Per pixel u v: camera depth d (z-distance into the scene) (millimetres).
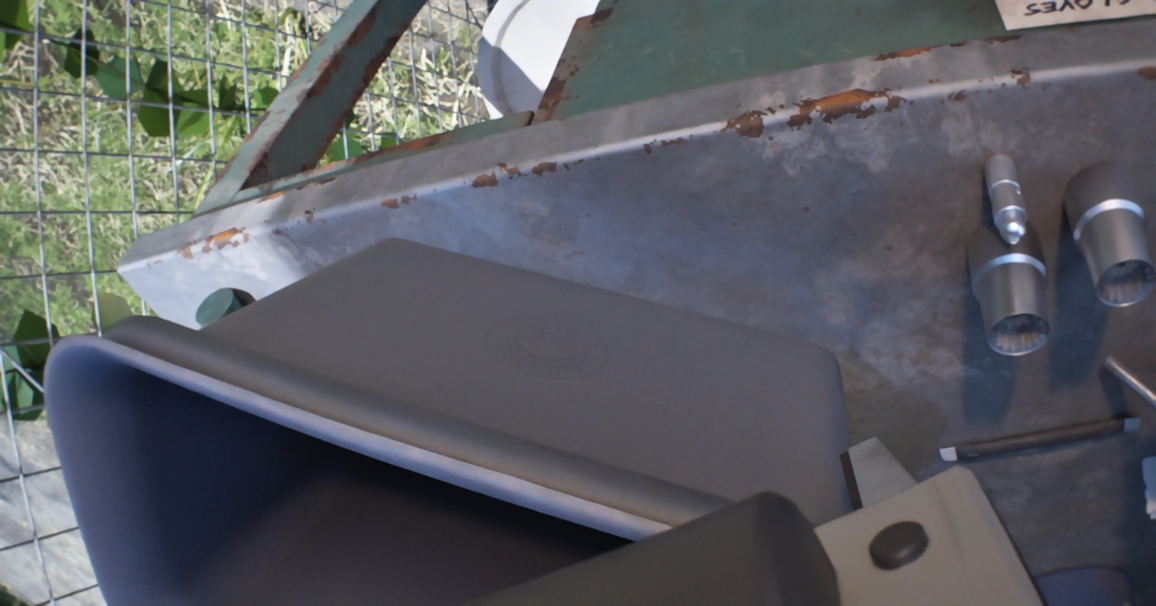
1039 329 261
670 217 316
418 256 269
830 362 242
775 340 249
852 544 82
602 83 354
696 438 192
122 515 197
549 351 220
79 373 170
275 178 501
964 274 305
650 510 144
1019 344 268
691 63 337
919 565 72
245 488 246
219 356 164
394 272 254
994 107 245
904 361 352
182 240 408
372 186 351
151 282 431
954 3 294
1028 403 357
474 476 137
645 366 221
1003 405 362
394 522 275
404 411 158
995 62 243
